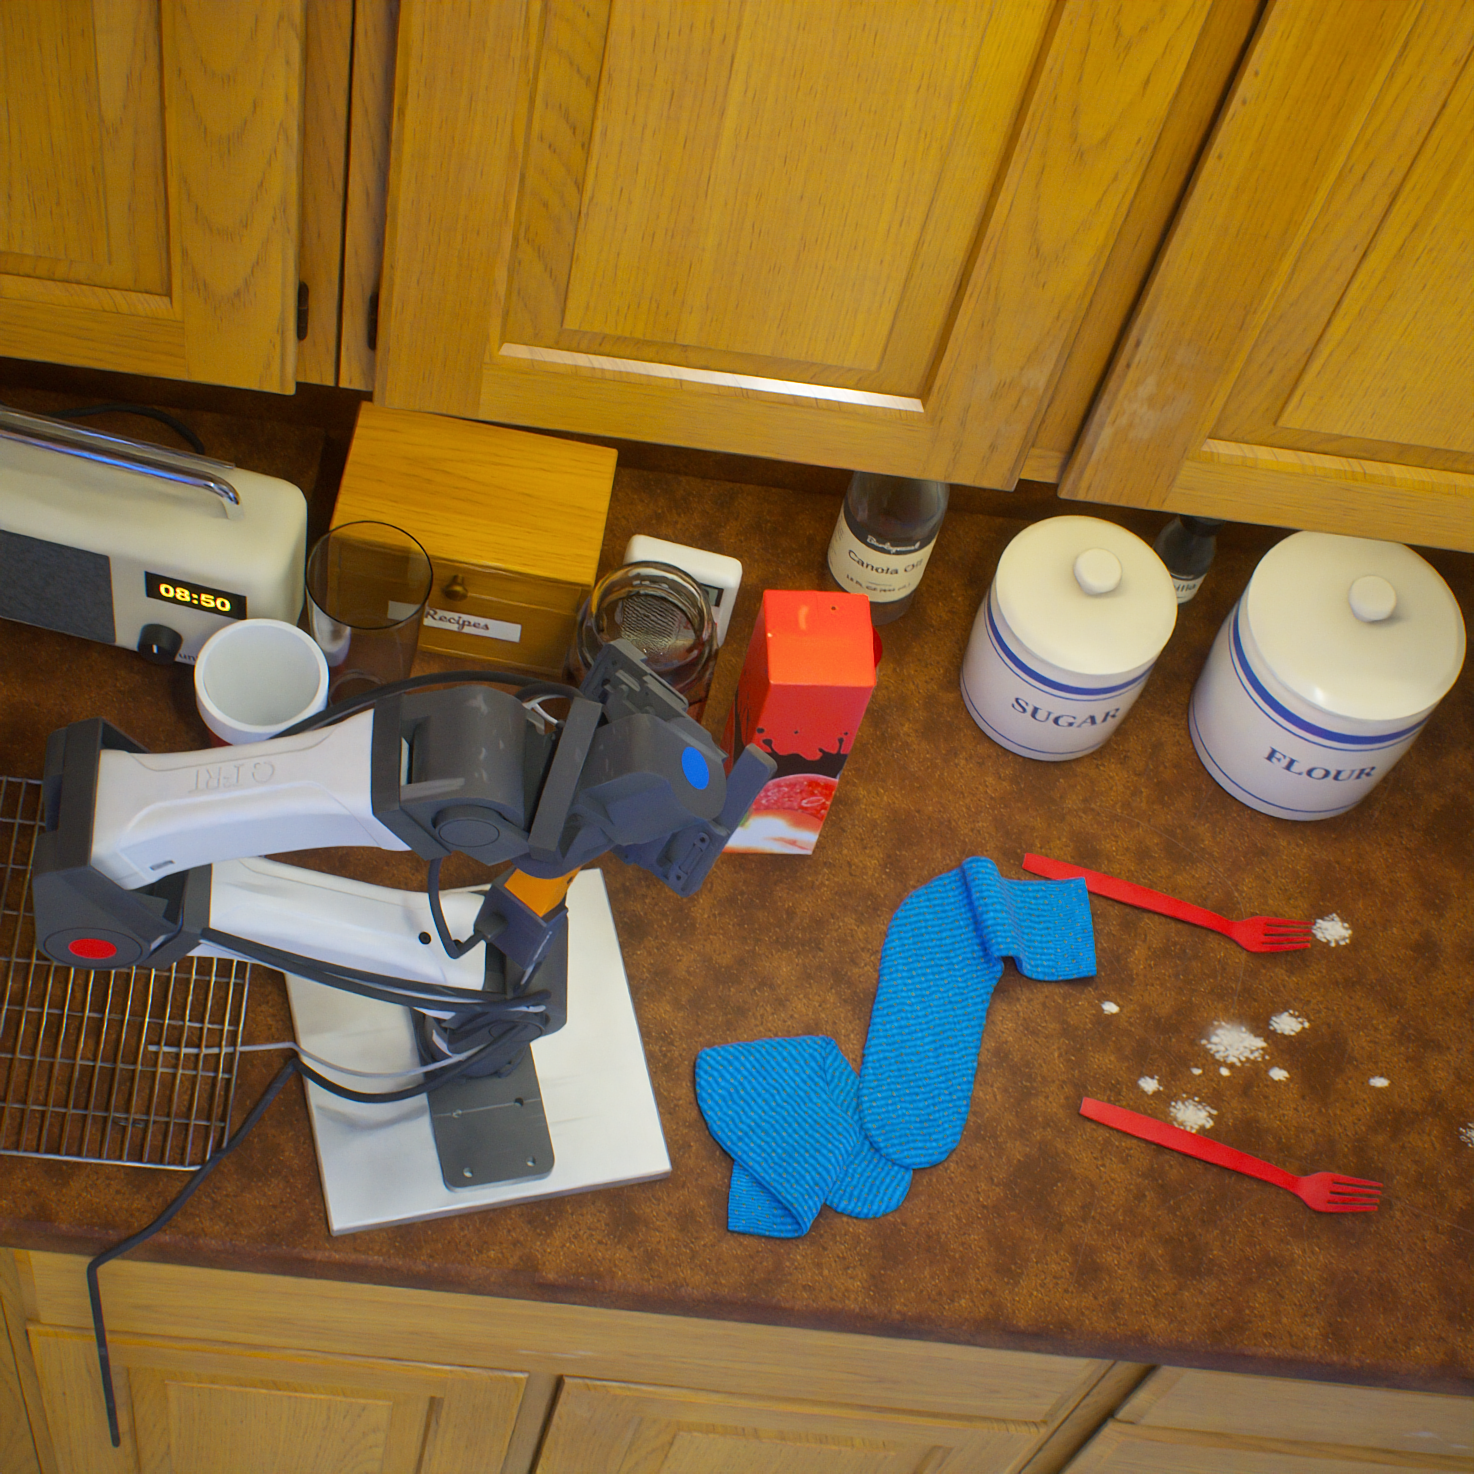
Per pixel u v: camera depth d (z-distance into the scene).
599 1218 1.853
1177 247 1.401
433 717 1.543
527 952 1.672
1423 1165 1.959
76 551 1.869
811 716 1.827
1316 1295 1.903
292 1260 1.816
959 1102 1.924
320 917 1.694
